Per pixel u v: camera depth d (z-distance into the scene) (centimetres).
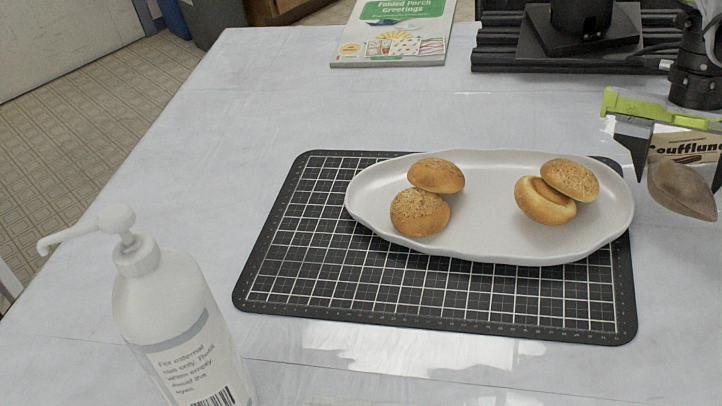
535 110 96.0
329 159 93.5
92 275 82.8
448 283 73.2
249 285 77.3
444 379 64.3
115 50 301.1
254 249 81.7
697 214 67.8
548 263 71.2
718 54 61.4
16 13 264.6
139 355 51.6
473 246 75.9
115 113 258.2
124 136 244.6
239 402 59.3
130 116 254.9
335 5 304.5
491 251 74.9
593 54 98.3
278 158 96.0
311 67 114.8
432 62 108.9
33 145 248.8
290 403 64.9
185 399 55.4
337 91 107.6
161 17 307.6
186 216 88.9
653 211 77.5
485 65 104.8
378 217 81.8
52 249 201.5
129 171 98.8
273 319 73.3
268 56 120.1
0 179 234.5
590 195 74.3
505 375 63.8
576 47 98.7
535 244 74.7
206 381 54.9
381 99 104.0
